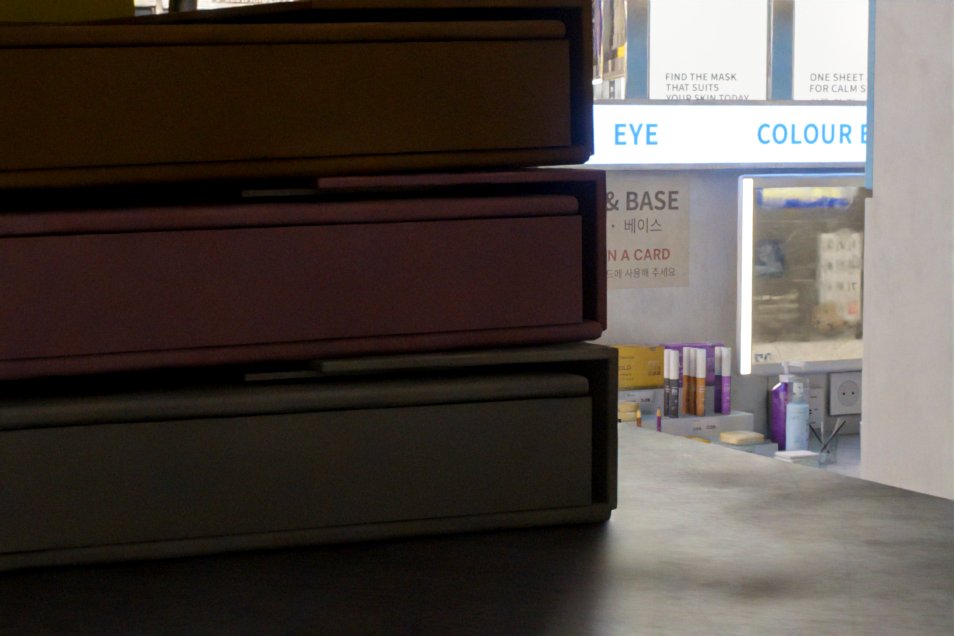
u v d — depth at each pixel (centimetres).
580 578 30.8
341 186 33.8
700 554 32.5
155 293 32.2
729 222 447.1
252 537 32.5
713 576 31.0
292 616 28.4
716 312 447.3
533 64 35.5
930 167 260.0
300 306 33.2
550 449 34.5
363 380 34.1
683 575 31.0
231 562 31.9
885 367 268.7
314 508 32.9
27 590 29.9
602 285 36.0
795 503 36.8
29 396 32.1
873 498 37.3
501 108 35.3
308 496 32.8
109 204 34.1
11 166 31.6
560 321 35.2
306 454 32.7
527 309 34.9
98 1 62.8
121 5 63.1
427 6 35.0
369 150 34.3
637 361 430.9
